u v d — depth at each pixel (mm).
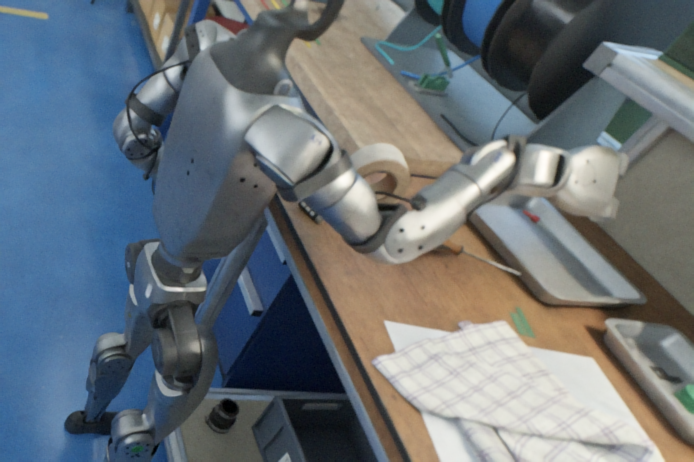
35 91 2952
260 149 700
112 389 1484
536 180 695
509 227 1050
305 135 670
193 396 1087
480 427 694
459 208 709
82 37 3501
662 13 1044
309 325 1633
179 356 993
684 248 997
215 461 1485
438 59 1572
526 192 718
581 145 1202
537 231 1058
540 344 845
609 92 1111
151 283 1012
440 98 1386
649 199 1053
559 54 1091
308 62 1425
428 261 937
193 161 810
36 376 1764
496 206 1094
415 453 670
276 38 708
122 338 1375
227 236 865
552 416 681
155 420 1171
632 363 826
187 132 825
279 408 1427
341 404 1499
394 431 691
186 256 924
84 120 2843
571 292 944
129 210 2412
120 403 1751
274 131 691
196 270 997
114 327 1955
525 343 840
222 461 1489
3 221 2224
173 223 897
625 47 934
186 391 1077
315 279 868
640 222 1065
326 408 1510
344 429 1605
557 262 999
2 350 1807
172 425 1187
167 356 993
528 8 1160
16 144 2596
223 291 1284
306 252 896
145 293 1031
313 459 1523
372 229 720
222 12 3334
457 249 936
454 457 676
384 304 844
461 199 709
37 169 2495
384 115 1292
